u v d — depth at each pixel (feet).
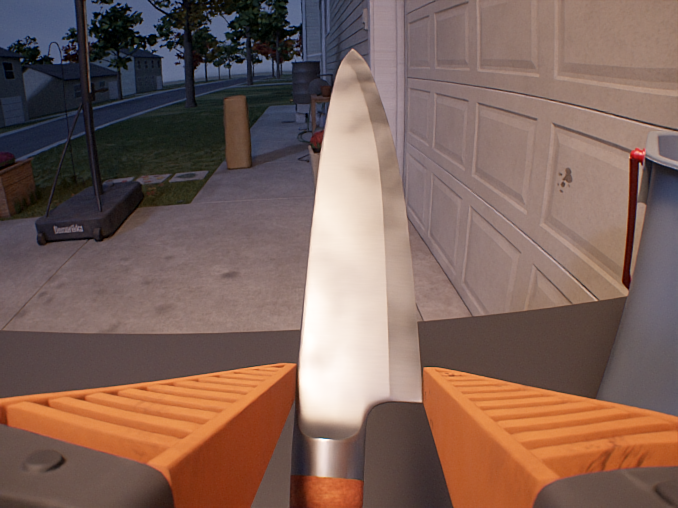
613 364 0.903
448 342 1.579
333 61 20.197
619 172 2.714
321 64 32.517
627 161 2.614
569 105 3.295
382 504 0.943
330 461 0.349
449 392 0.299
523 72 4.065
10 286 7.129
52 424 0.165
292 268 7.821
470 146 5.837
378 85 9.220
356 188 0.568
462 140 6.143
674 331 0.728
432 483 0.994
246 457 0.237
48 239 9.182
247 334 1.659
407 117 9.402
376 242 0.517
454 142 6.501
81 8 8.659
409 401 0.410
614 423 0.178
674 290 0.703
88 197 10.638
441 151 7.241
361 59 0.763
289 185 13.026
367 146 0.614
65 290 7.041
